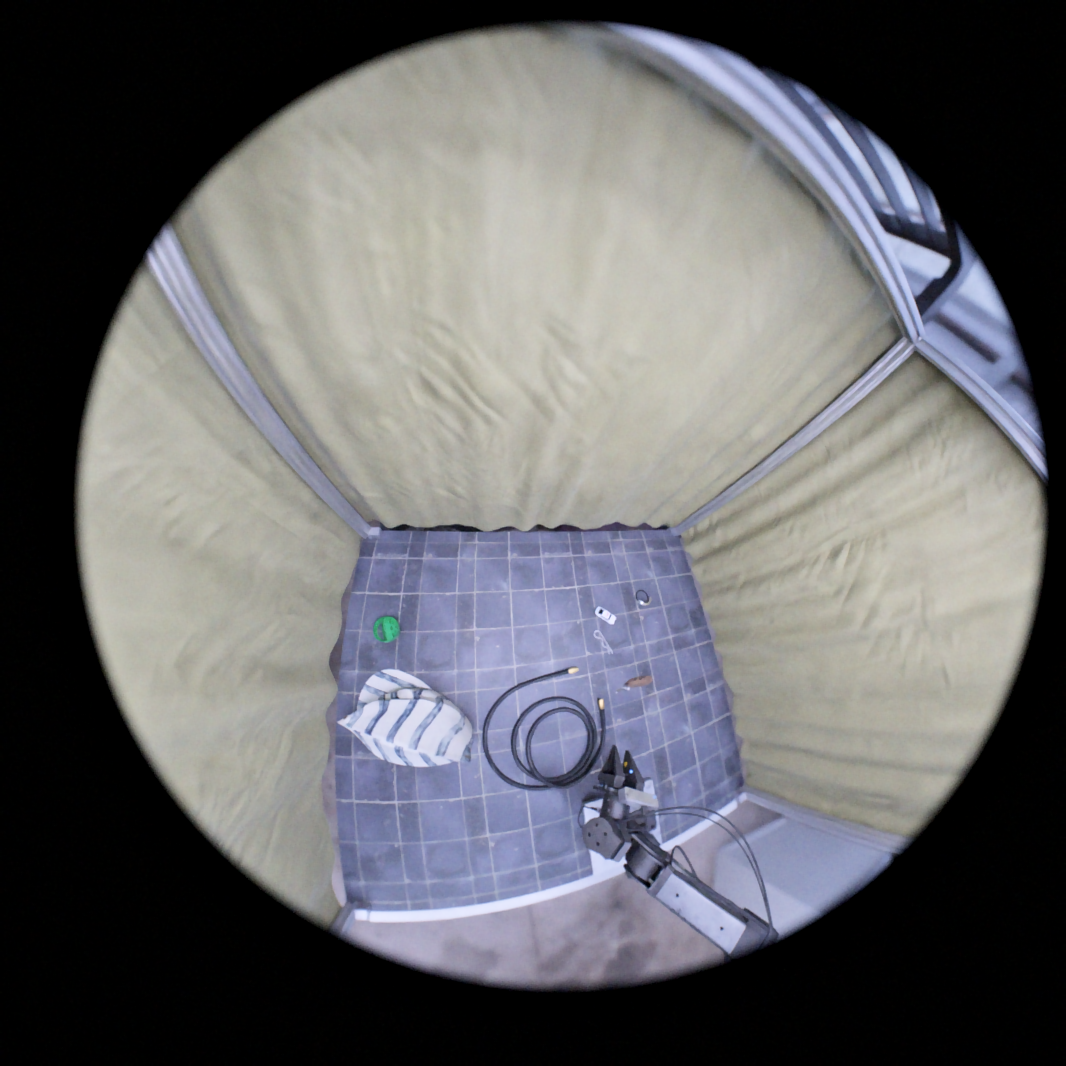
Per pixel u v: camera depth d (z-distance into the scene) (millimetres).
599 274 229
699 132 107
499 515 718
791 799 366
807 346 315
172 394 129
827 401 422
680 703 630
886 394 318
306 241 137
